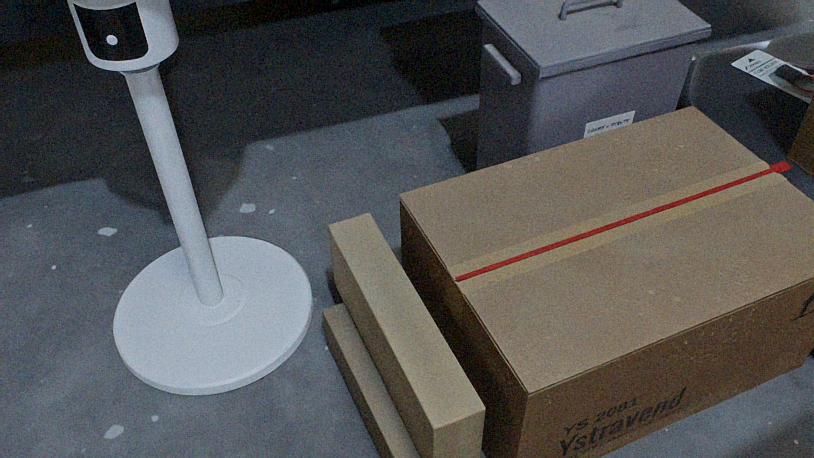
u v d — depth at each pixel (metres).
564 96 1.080
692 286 0.900
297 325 1.150
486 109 1.248
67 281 1.258
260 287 1.196
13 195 1.419
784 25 1.856
